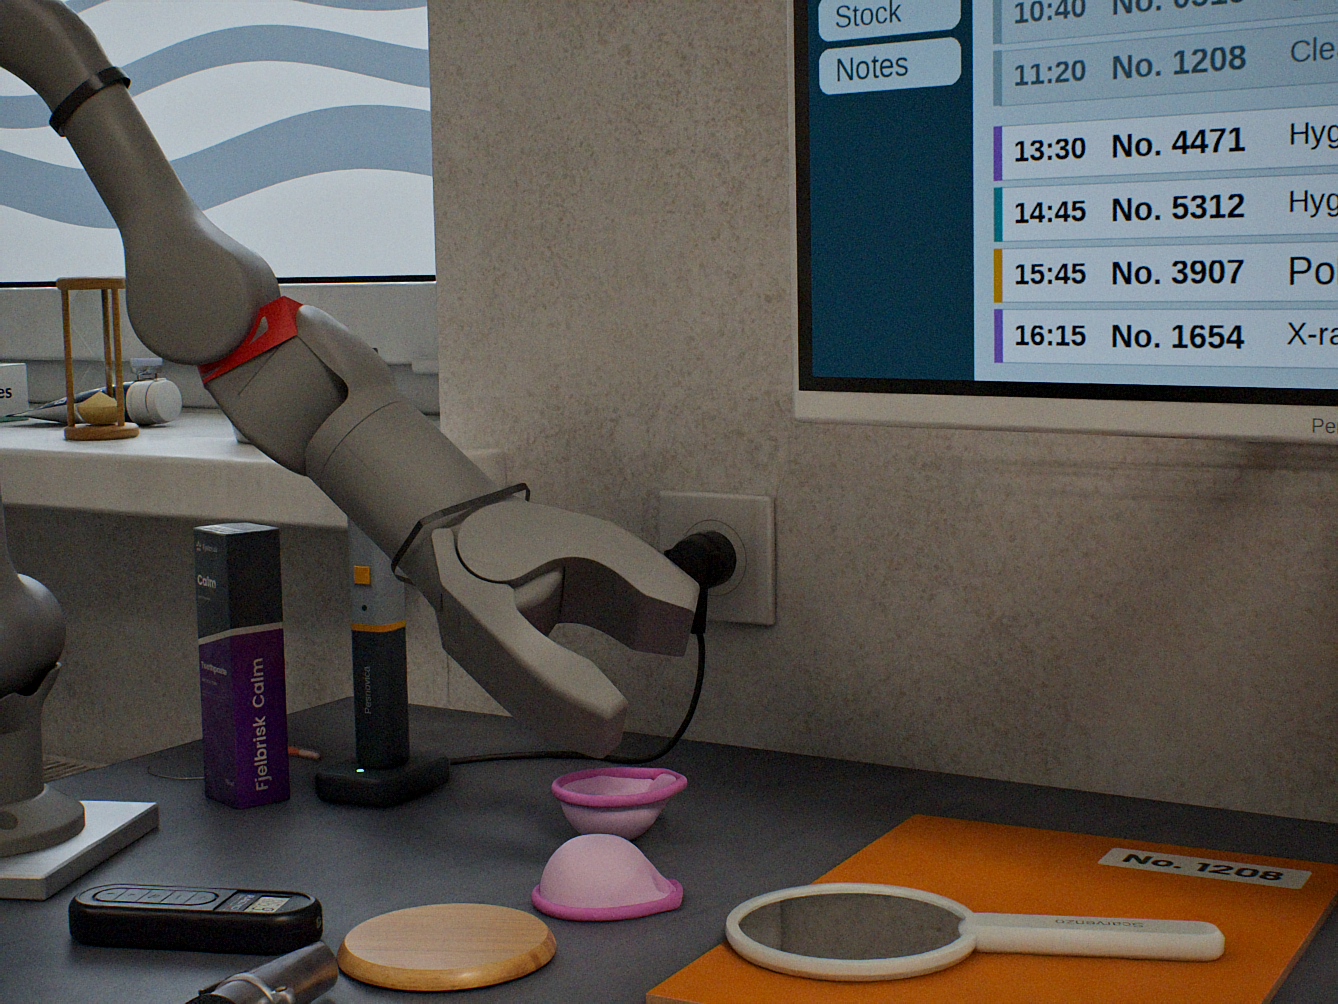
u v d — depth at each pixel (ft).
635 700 4.507
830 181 3.115
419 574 3.339
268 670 3.945
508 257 4.578
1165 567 3.821
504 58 4.530
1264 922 3.094
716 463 4.334
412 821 3.825
